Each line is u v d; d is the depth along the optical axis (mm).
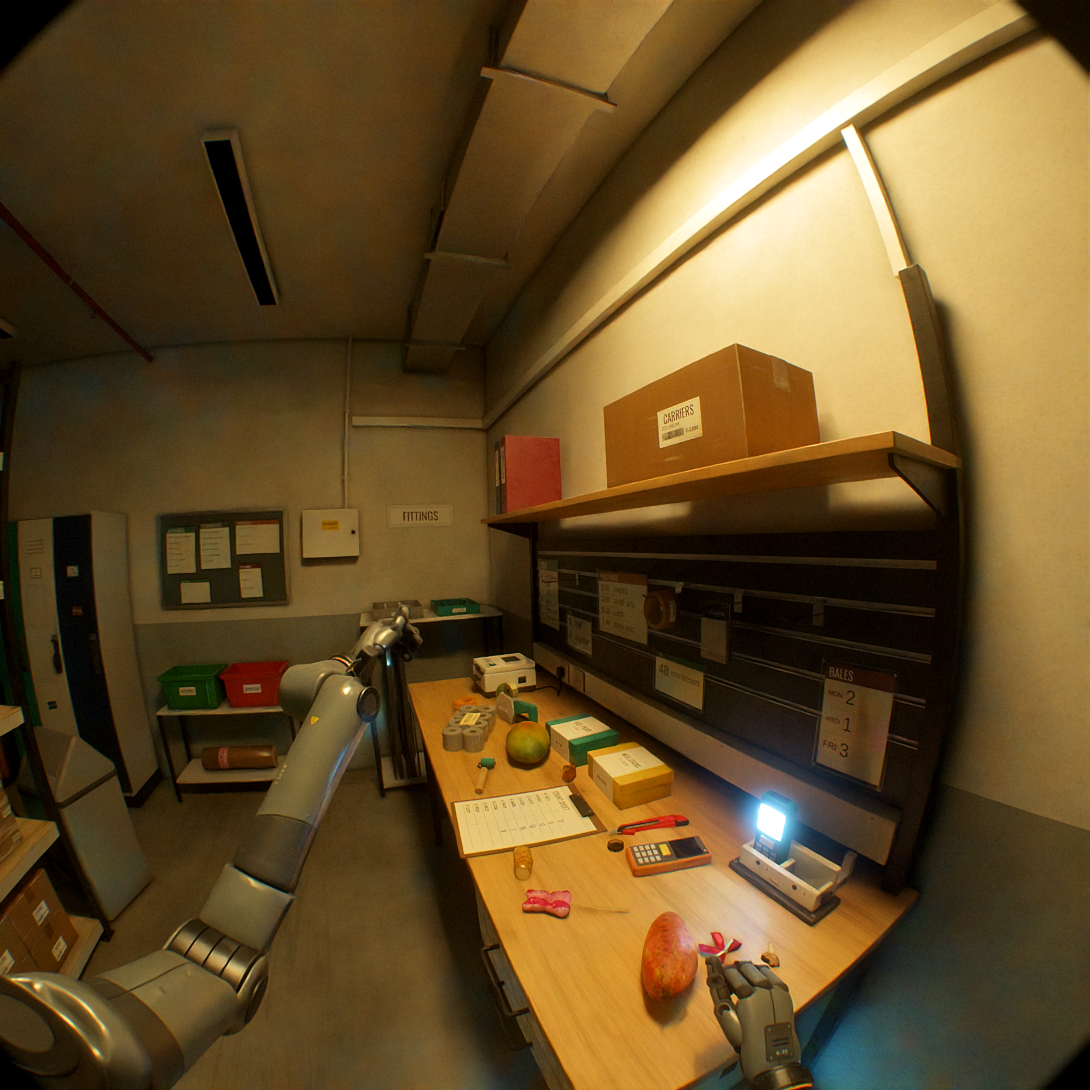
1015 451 422
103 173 775
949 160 376
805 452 508
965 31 201
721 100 786
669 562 1197
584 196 1504
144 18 332
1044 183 252
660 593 1116
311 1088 631
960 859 455
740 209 838
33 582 1581
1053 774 344
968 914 407
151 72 510
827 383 736
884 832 554
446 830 2144
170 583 2296
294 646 2636
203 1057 605
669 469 813
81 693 1709
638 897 664
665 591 1131
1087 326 276
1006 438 433
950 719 508
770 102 658
